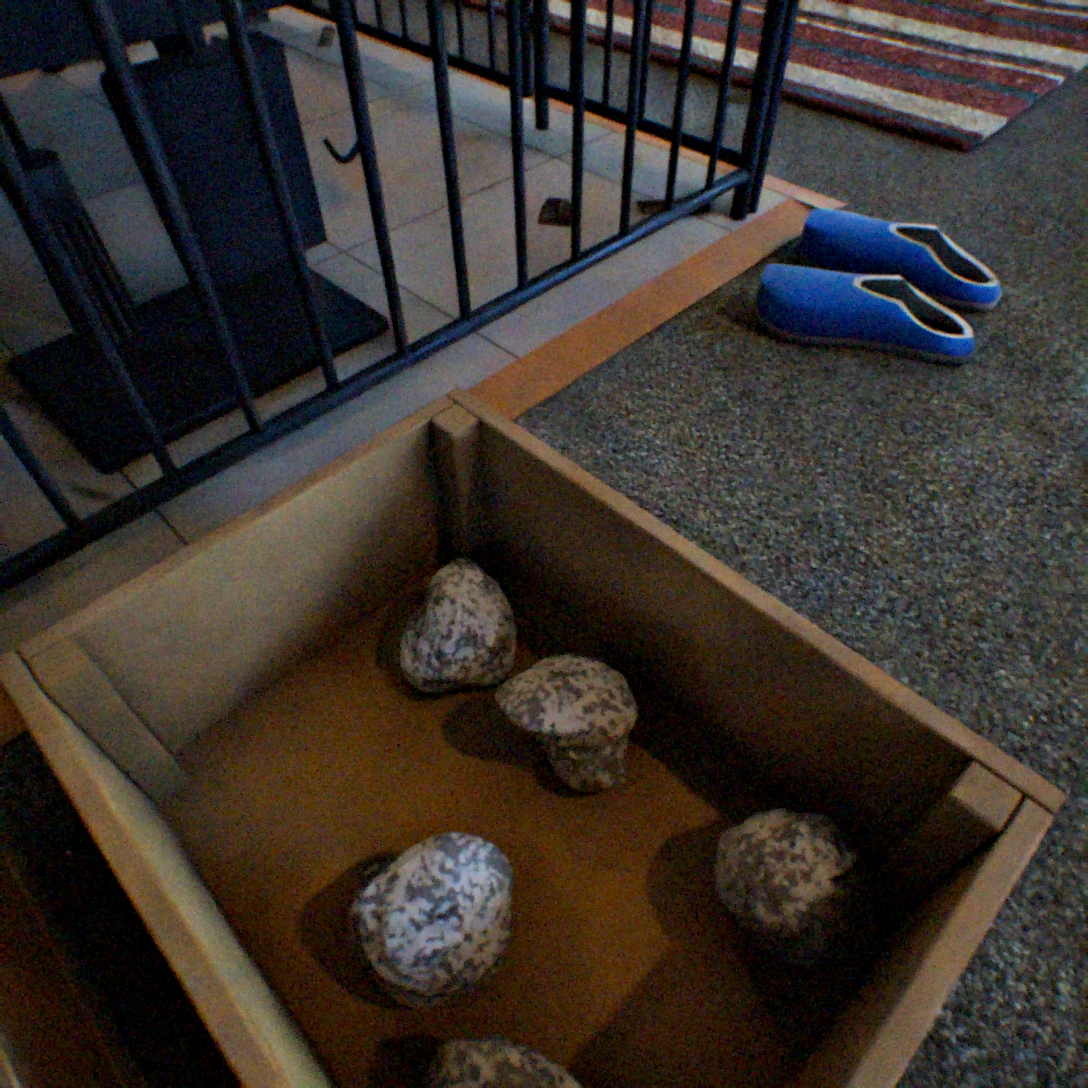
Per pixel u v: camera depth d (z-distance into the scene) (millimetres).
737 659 368
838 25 1223
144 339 654
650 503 556
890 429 604
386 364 564
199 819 399
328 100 1033
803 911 311
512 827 394
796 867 320
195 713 416
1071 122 980
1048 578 507
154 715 395
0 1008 272
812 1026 335
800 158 923
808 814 340
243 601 396
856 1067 227
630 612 418
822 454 587
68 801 417
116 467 564
